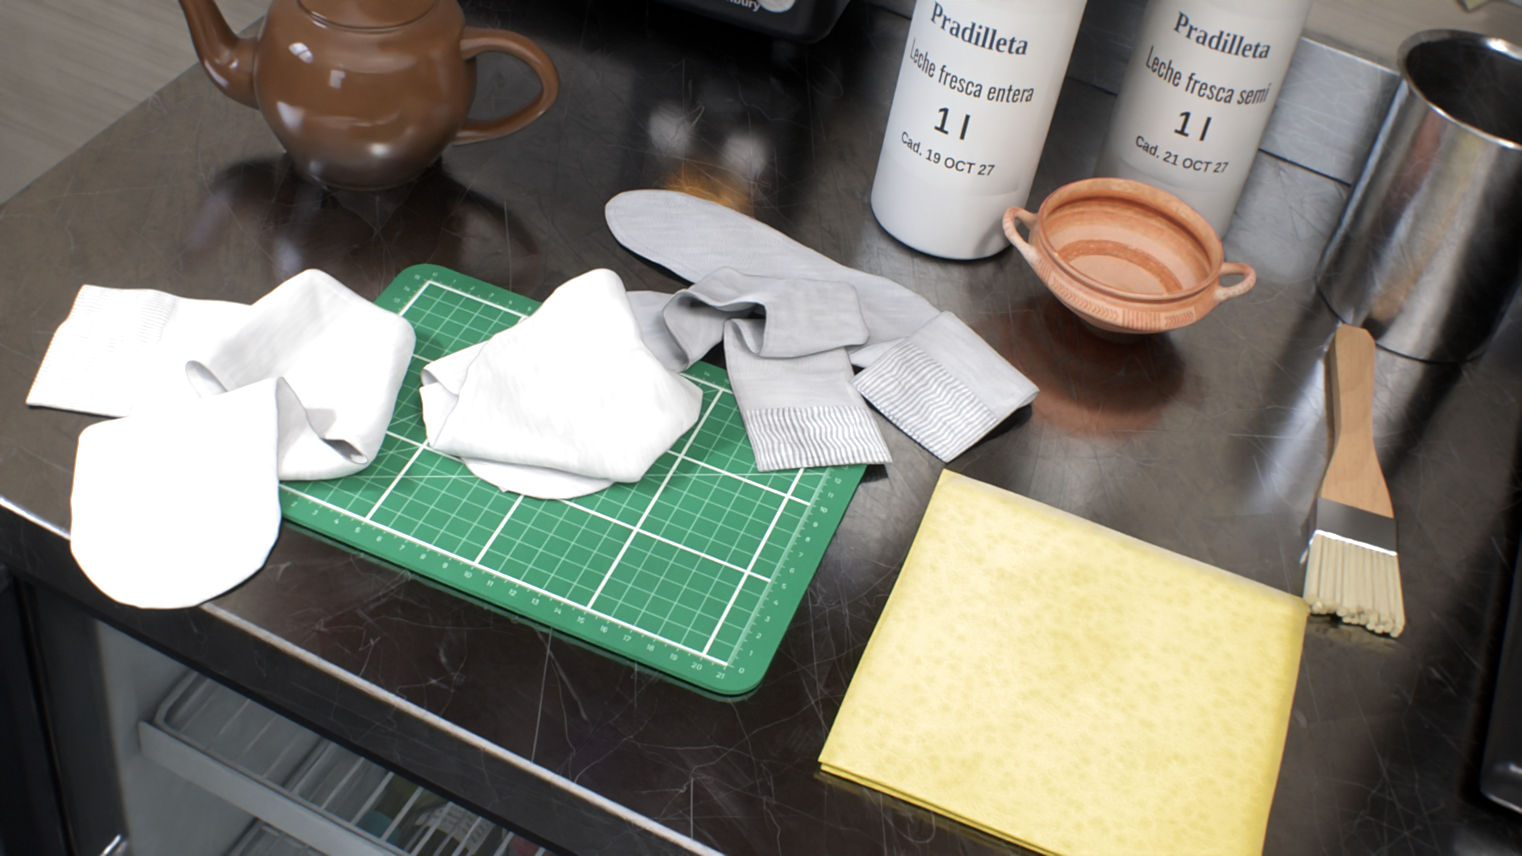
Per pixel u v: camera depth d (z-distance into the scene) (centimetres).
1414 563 82.7
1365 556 81.1
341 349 81.0
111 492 73.9
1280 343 93.6
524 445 77.2
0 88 155.4
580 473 77.7
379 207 91.1
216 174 91.3
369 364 80.2
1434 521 85.1
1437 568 82.7
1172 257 94.0
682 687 71.6
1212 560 81.0
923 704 71.7
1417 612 80.4
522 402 78.9
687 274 90.2
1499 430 91.0
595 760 68.4
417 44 86.7
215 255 86.6
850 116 103.3
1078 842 67.9
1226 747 72.2
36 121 155.8
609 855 68.7
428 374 81.0
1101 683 73.8
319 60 85.6
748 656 72.7
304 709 72.1
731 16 105.2
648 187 95.5
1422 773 73.4
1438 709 76.2
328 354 80.7
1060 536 79.7
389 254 88.5
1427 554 83.3
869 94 105.3
